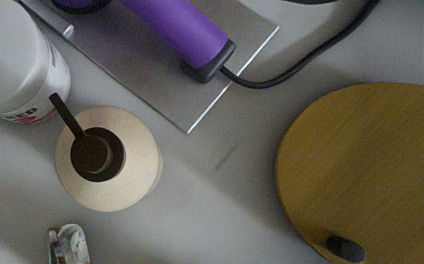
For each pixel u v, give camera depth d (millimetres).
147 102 373
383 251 299
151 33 383
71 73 399
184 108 364
